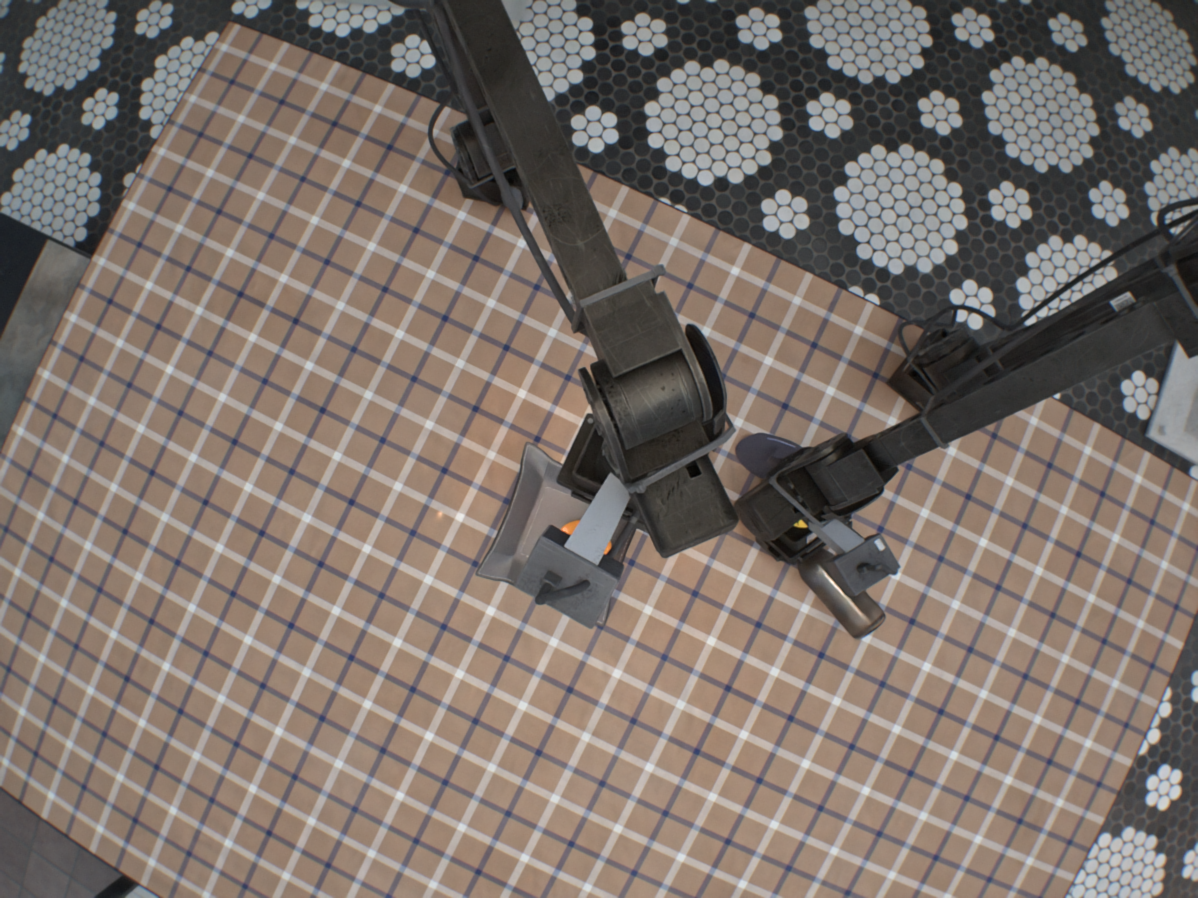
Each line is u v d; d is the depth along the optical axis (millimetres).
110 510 938
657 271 377
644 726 917
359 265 956
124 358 951
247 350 950
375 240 958
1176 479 931
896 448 643
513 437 941
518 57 396
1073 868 899
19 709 922
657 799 911
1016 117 1742
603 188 960
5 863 1638
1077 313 599
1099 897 1617
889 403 940
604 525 494
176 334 952
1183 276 411
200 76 976
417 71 1758
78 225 1742
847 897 900
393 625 927
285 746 918
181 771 916
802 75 1751
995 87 1747
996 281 1715
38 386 950
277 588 931
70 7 1786
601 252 393
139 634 928
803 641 922
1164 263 434
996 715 914
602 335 379
